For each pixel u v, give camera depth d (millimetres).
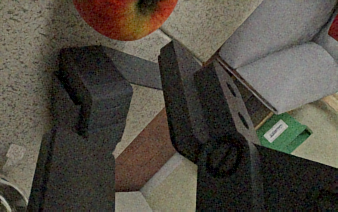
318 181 53
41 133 295
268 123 2128
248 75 1409
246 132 76
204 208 58
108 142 251
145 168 2688
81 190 106
